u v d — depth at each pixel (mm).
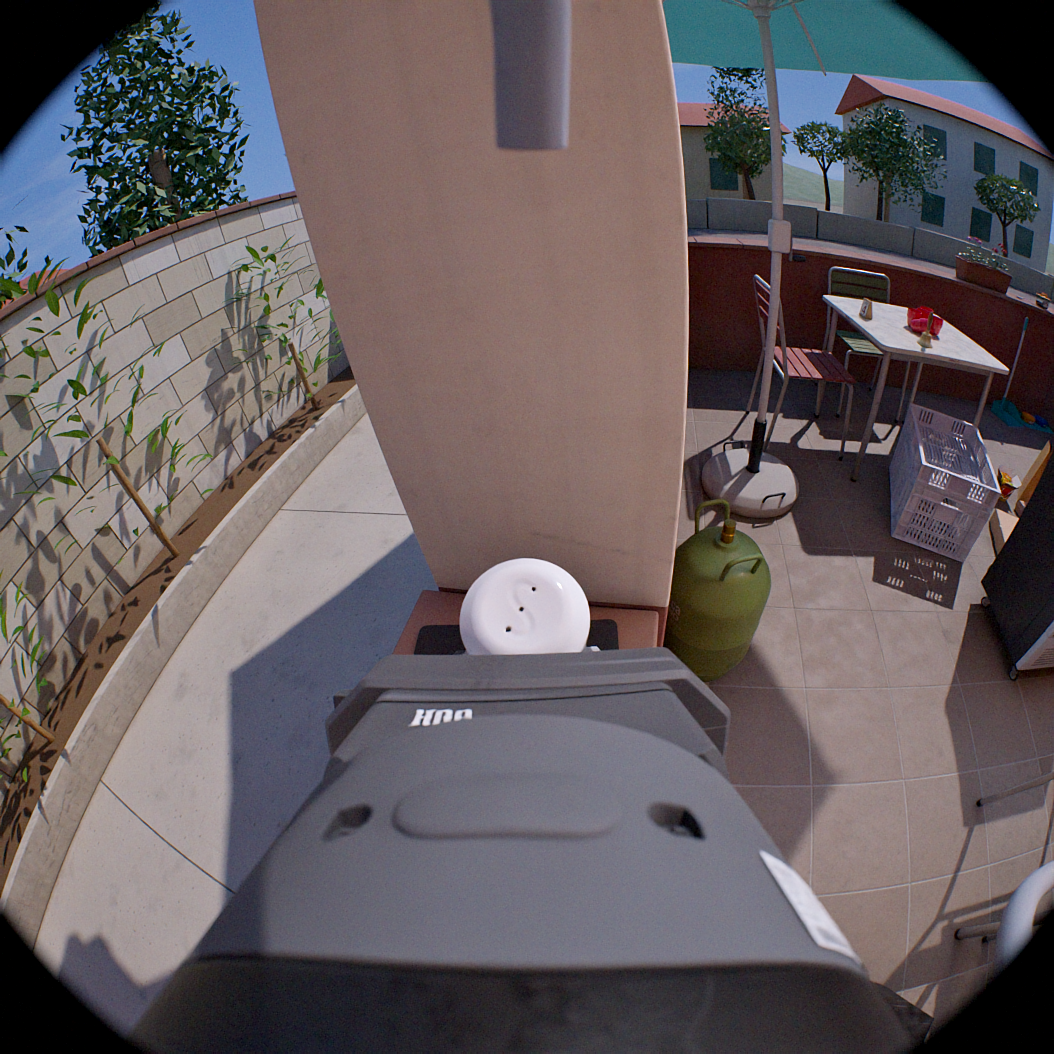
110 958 642
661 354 299
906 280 2029
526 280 285
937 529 1567
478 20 157
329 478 2613
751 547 1089
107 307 1493
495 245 271
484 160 229
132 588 1848
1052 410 1913
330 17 152
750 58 1198
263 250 2127
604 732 57
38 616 1293
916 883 686
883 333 1484
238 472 2530
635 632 471
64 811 986
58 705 1299
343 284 310
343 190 254
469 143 222
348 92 199
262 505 2319
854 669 1239
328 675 1567
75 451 1482
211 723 1437
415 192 251
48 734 1136
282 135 223
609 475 384
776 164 1040
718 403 2592
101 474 1649
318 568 2021
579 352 314
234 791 1224
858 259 2069
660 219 234
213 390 2325
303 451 2619
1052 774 490
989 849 640
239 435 2590
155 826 1094
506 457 397
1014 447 1881
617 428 351
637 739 57
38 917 625
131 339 1691
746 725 1203
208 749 1350
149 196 2366
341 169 242
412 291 306
